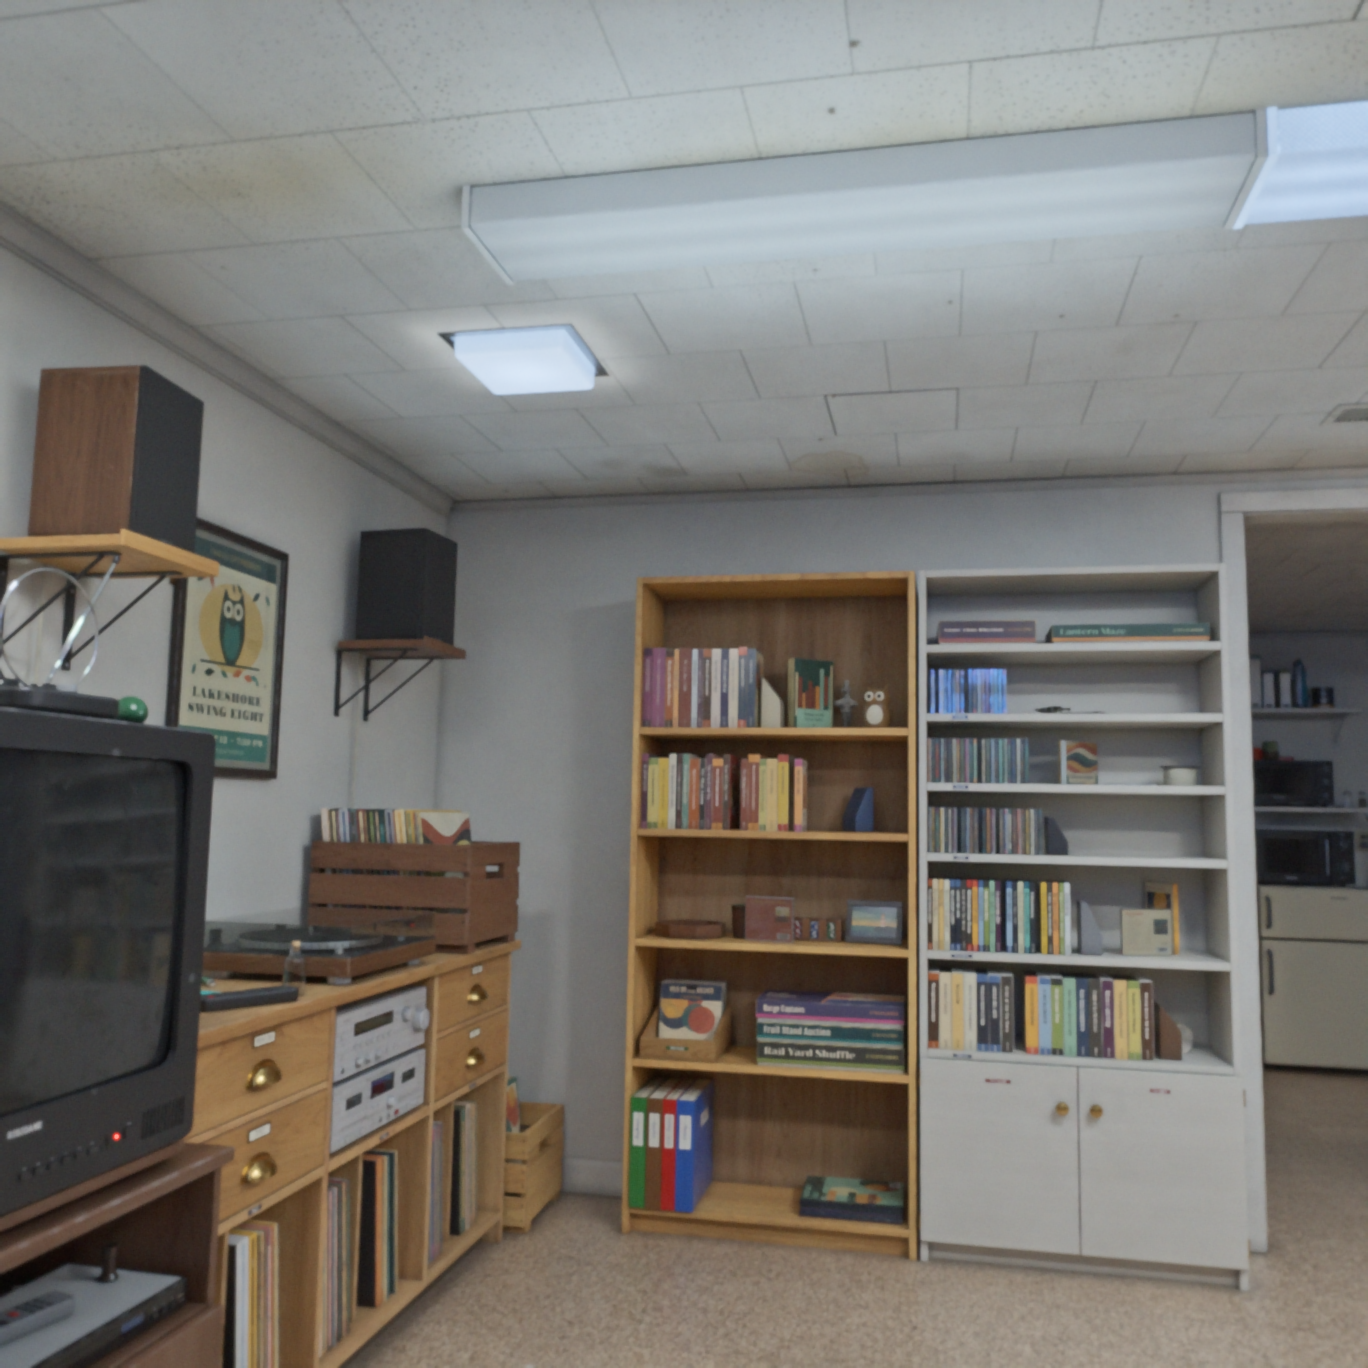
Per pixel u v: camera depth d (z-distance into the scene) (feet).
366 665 11.177
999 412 9.838
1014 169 5.812
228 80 5.525
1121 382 9.119
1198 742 11.140
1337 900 18.501
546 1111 11.941
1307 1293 9.729
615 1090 11.999
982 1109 10.253
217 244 7.143
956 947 10.580
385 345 8.651
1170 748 11.185
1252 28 5.035
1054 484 11.726
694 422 10.230
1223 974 10.292
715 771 11.227
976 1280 9.877
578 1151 12.009
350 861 9.919
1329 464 11.091
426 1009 8.984
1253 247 6.947
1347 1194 12.362
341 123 5.857
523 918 12.388
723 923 11.429
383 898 9.821
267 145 6.062
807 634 12.007
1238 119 5.618
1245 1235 9.734
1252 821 11.019
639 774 11.296
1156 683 11.273
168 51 5.321
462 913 9.709
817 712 11.595
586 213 6.258
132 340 7.967
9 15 5.096
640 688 11.348
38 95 5.669
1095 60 5.266
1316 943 18.500
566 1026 12.172
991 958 10.430
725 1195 11.185
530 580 12.775
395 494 11.813
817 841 11.765
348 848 9.936
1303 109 5.561
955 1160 10.253
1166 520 11.498
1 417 6.850
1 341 6.853
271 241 7.093
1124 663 11.351
